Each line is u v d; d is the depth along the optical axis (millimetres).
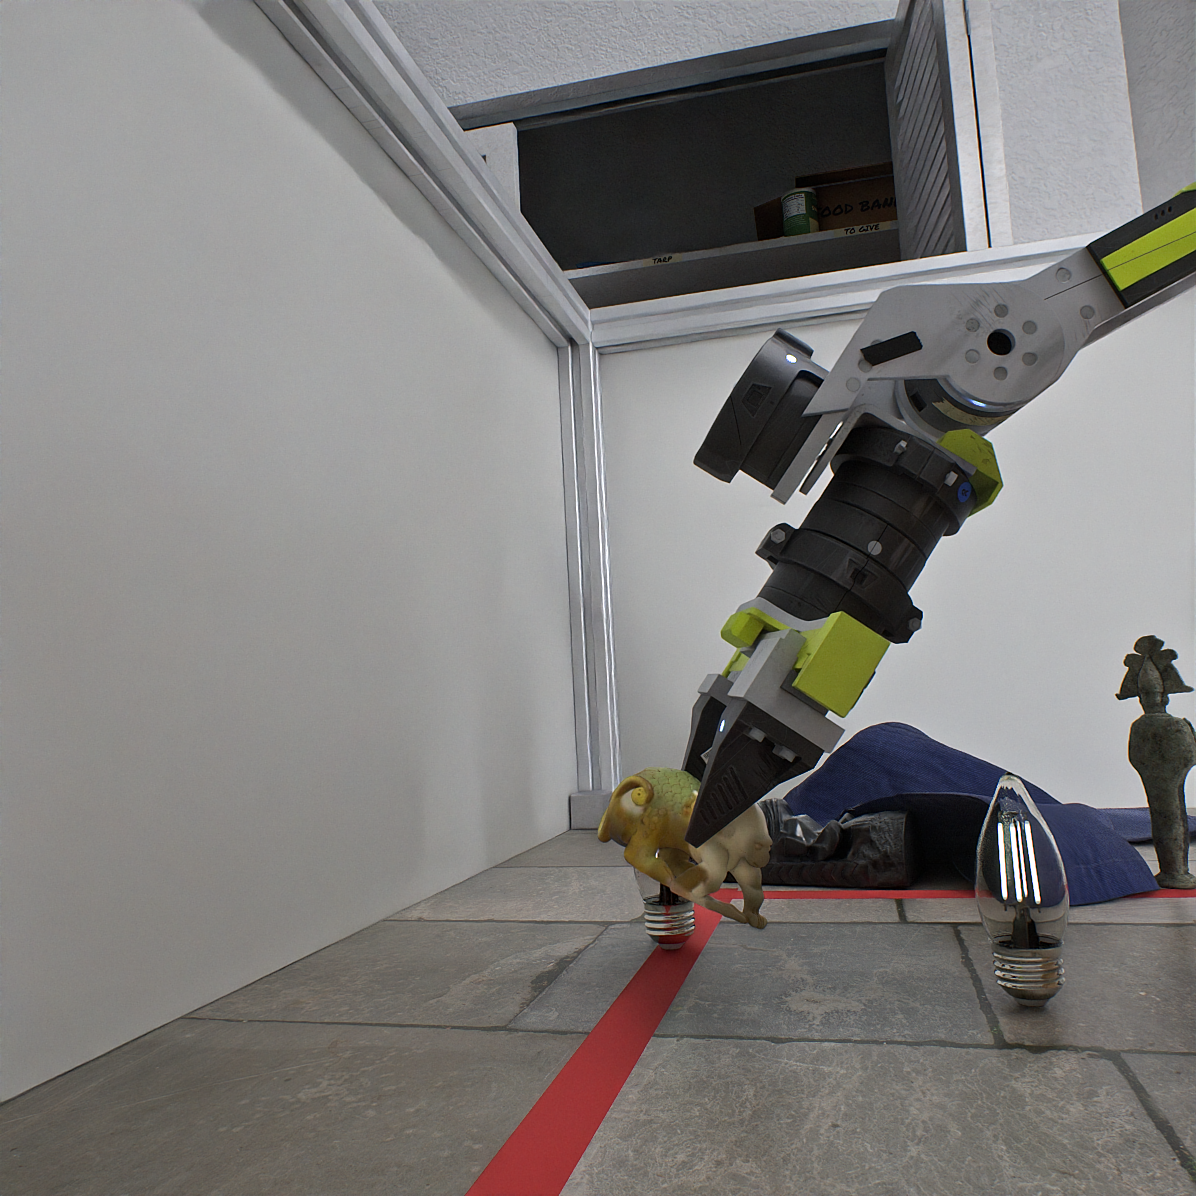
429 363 751
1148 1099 297
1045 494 997
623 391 1121
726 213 2549
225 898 465
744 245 2096
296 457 557
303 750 540
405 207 730
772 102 2550
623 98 1897
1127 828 797
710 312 1072
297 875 525
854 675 352
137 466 430
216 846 462
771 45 1798
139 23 454
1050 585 988
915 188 1641
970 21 1368
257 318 529
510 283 929
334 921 558
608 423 1122
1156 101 1598
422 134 683
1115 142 1633
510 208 846
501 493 887
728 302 1062
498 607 857
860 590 416
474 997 438
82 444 400
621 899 639
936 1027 369
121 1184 276
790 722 376
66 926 373
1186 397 973
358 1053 373
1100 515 983
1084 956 453
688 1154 276
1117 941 476
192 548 462
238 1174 278
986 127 1348
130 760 412
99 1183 277
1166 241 427
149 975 413
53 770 373
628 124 2637
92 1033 381
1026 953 381
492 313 901
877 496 426
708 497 1085
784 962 469
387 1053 371
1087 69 1655
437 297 777
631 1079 333
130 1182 277
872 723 1018
